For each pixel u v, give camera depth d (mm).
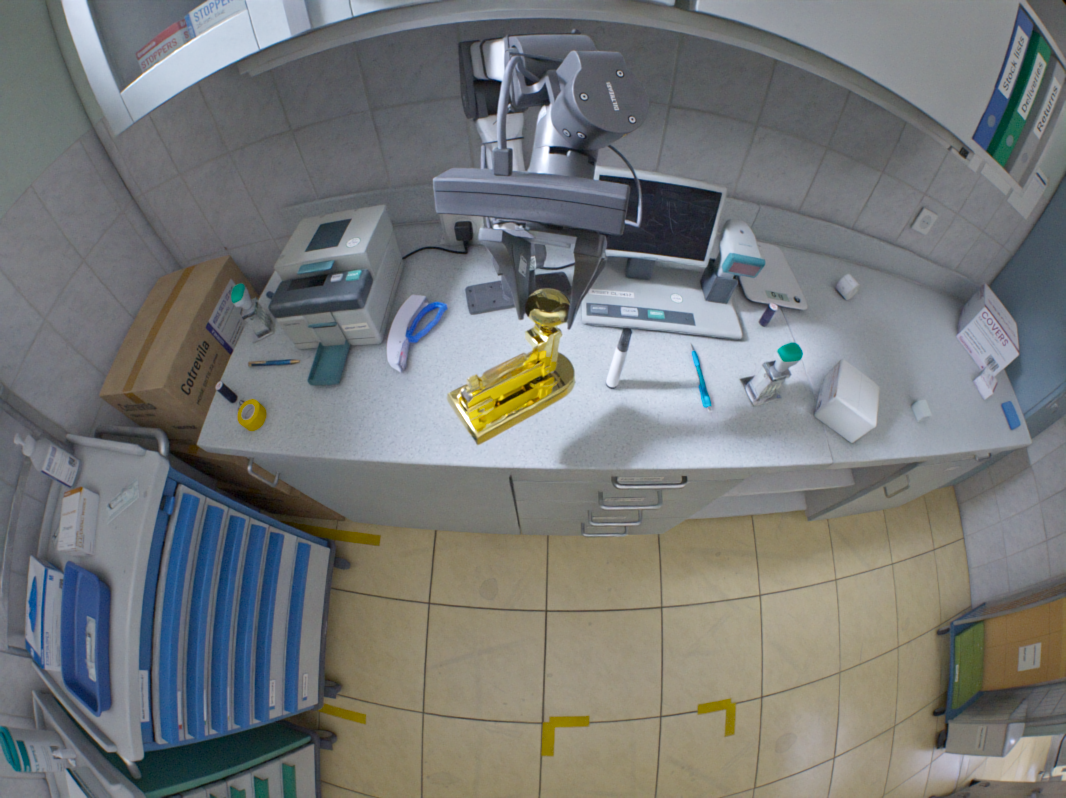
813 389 612
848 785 699
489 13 287
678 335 670
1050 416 518
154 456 497
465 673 1135
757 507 1271
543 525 1123
